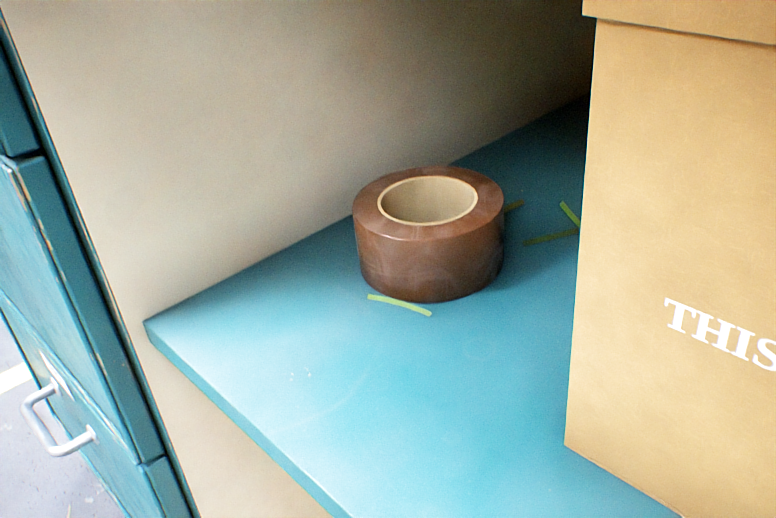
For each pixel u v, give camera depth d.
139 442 0.505
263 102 0.456
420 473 0.336
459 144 0.609
